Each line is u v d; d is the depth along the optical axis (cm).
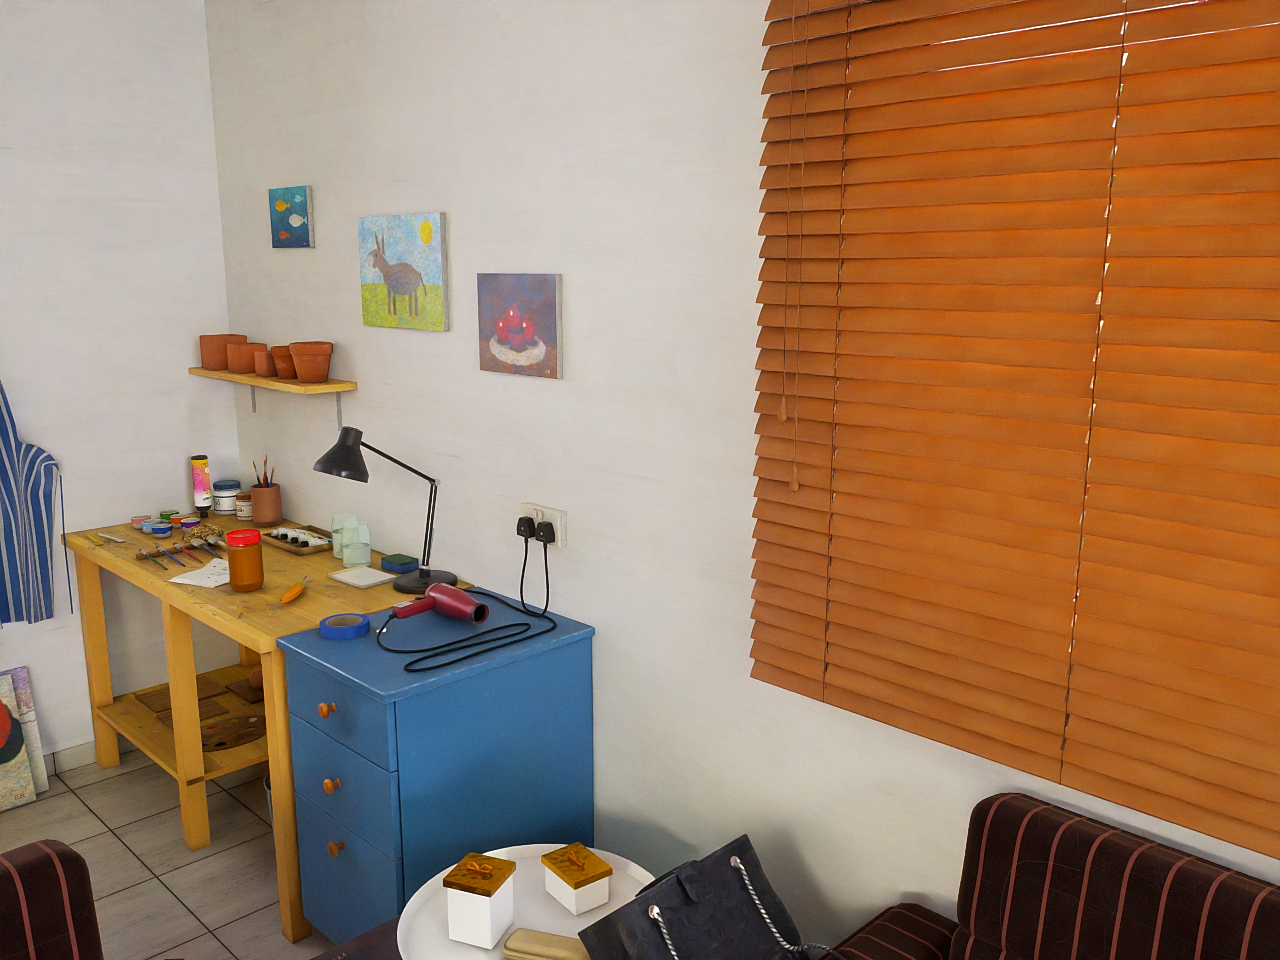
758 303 205.0
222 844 307.5
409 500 303.5
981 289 166.2
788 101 186.0
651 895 169.7
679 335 220.8
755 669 210.2
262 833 313.5
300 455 346.3
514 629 250.6
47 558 335.2
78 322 335.8
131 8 333.7
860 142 177.2
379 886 228.5
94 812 325.4
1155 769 157.4
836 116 180.2
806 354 191.6
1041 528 165.0
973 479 170.8
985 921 162.6
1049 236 157.4
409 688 216.9
